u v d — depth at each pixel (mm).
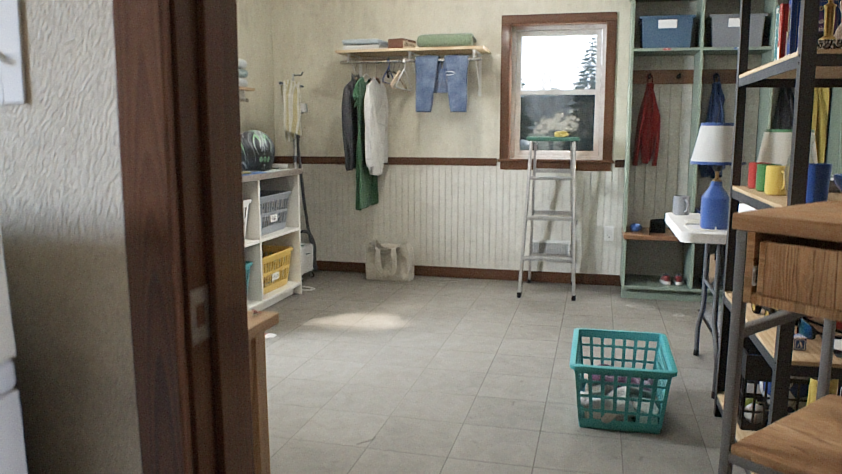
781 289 1381
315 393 3087
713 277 4707
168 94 698
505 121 5269
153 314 735
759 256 1413
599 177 5176
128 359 774
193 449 769
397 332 4037
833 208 1545
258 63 5439
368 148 5069
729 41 4551
